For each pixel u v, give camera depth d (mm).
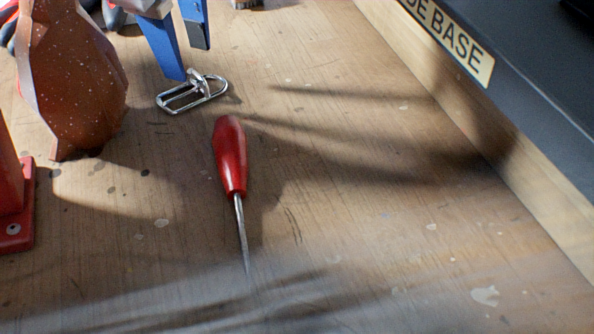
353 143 495
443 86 516
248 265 397
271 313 376
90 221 440
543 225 418
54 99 453
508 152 443
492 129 457
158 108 541
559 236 404
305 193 453
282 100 543
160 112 536
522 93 213
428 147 488
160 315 378
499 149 453
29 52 433
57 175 477
